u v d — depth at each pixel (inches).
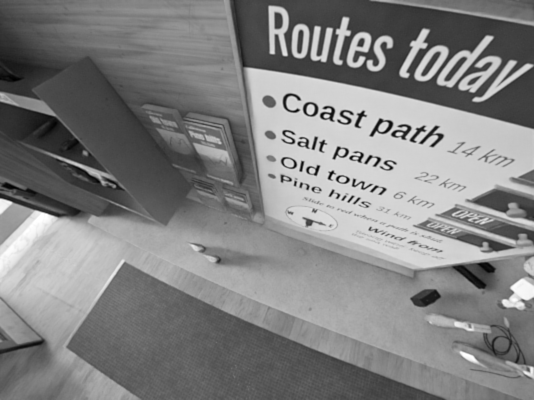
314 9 6.55
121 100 16.70
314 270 33.23
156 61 11.69
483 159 9.11
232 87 11.66
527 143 7.59
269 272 33.30
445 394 47.17
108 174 19.64
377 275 32.37
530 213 10.56
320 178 16.39
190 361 53.21
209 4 7.86
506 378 24.25
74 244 72.03
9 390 49.14
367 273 32.62
